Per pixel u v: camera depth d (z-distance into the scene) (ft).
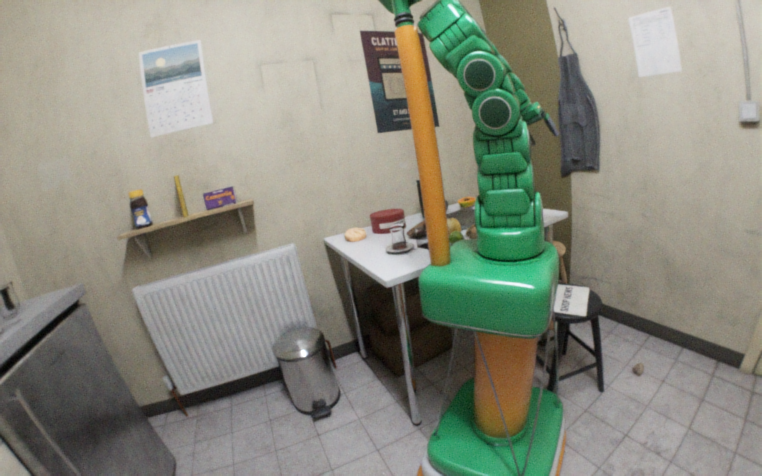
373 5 4.600
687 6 2.174
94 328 2.597
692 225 3.080
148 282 3.982
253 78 4.111
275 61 4.186
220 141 4.105
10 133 2.641
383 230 4.580
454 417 2.837
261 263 4.351
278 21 4.057
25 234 2.997
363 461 3.266
